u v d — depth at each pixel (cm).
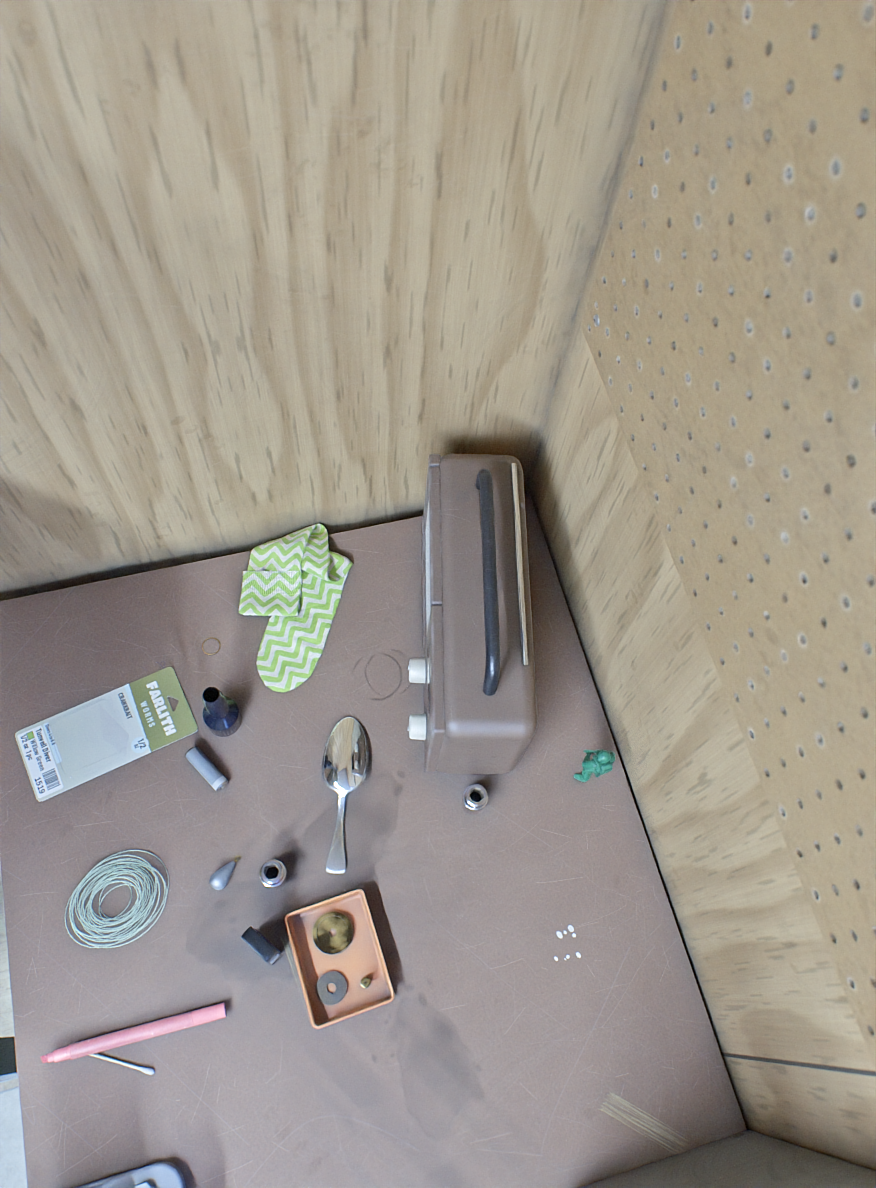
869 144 37.7
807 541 48.1
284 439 85.1
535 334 81.2
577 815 90.4
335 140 57.8
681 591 71.0
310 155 58.3
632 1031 83.0
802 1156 67.7
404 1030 81.5
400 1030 81.5
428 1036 81.5
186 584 96.8
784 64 41.9
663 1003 84.1
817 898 55.3
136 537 93.5
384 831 88.3
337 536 100.5
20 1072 77.8
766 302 47.2
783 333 46.3
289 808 88.4
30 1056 78.3
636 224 59.6
